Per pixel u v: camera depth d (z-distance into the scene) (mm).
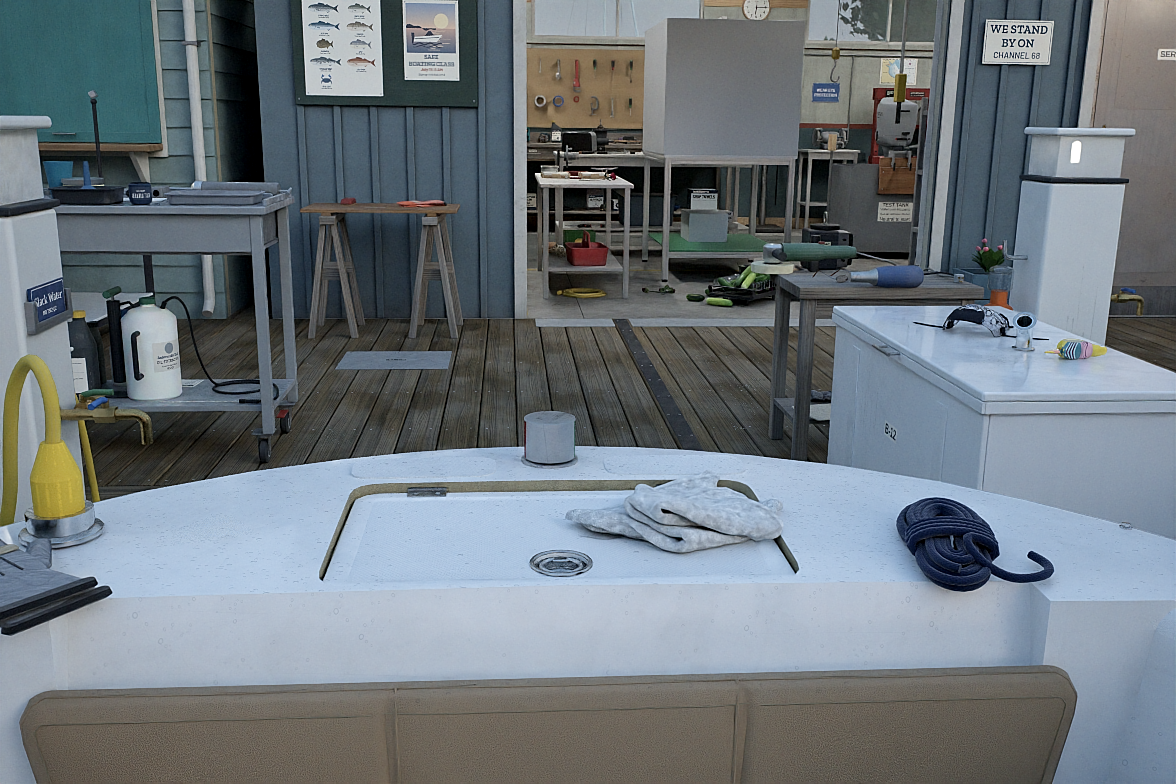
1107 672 1164
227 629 1119
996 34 6287
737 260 9318
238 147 6686
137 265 6256
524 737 1089
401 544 1273
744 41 7623
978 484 2361
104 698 1064
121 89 5970
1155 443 2369
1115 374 2482
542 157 11096
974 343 2812
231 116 6530
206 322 6233
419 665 1134
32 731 1052
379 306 6405
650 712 1097
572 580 1180
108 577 1160
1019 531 1324
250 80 7043
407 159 6216
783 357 4009
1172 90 6445
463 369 5155
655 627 1152
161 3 5922
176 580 1153
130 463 3728
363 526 1329
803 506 1386
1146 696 1167
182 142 6106
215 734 1065
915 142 12021
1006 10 6274
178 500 1384
